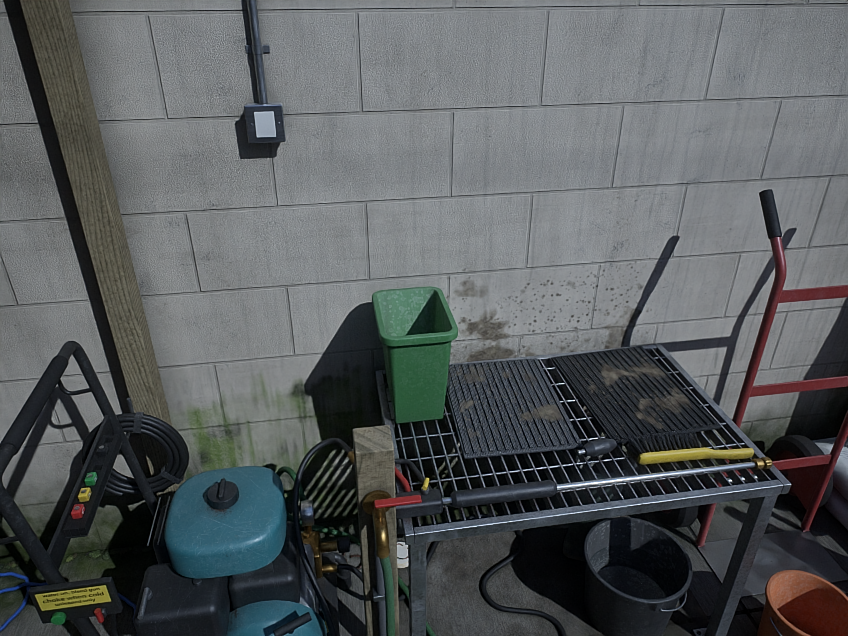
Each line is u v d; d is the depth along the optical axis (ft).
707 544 6.812
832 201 6.188
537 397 5.706
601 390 5.777
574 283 6.141
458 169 5.401
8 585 6.383
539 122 5.322
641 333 6.576
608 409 5.534
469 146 5.321
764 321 5.451
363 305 5.876
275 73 4.799
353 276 5.717
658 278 6.281
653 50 5.192
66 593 3.769
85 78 4.479
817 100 5.648
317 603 5.413
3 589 6.303
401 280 5.817
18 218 4.993
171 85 4.720
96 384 4.820
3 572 6.518
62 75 4.295
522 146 5.397
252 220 5.315
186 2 4.480
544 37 5.000
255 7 4.501
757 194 6.009
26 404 3.917
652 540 6.164
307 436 6.494
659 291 6.359
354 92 4.960
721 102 5.506
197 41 4.609
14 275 5.203
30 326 5.436
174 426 6.167
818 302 6.774
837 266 6.583
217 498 4.488
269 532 4.398
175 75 4.692
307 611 4.784
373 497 3.804
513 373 6.015
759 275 6.471
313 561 5.328
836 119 5.770
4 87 4.545
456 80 5.045
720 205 5.999
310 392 6.241
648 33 5.120
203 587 4.406
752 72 5.423
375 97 5.004
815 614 5.820
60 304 5.386
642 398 5.694
